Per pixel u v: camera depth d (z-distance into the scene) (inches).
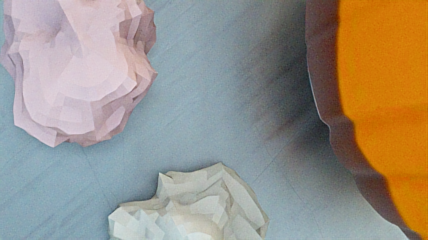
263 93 7.92
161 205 6.99
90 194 7.47
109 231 6.96
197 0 7.82
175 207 6.66
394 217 5.78
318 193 8.00
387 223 8.15
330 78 5.67
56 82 6.32
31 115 6.35
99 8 6.56
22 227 7.31
